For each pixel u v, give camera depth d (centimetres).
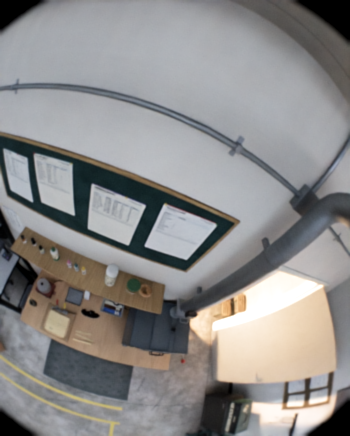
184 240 69.4
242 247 70.4
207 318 252.5
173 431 81.1
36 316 93.8
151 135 42.0
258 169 44.3
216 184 50.6
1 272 94.3
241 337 172.1
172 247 73.7
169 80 30.4
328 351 55.8
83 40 19.2
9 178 55.0
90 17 12.7
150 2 11.1
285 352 101.4
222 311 247.3
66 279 79.8
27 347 105.0
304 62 16.0
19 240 76.6
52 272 77.8
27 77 23.5
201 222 61.1
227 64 24.8
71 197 59.9
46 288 106.8
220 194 53.0
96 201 59.9
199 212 58.0
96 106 36.0
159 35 20.6
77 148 45.9
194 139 41.5
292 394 63.9
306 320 100.6
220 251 74.1
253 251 71.7
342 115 21.3
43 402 52.9
